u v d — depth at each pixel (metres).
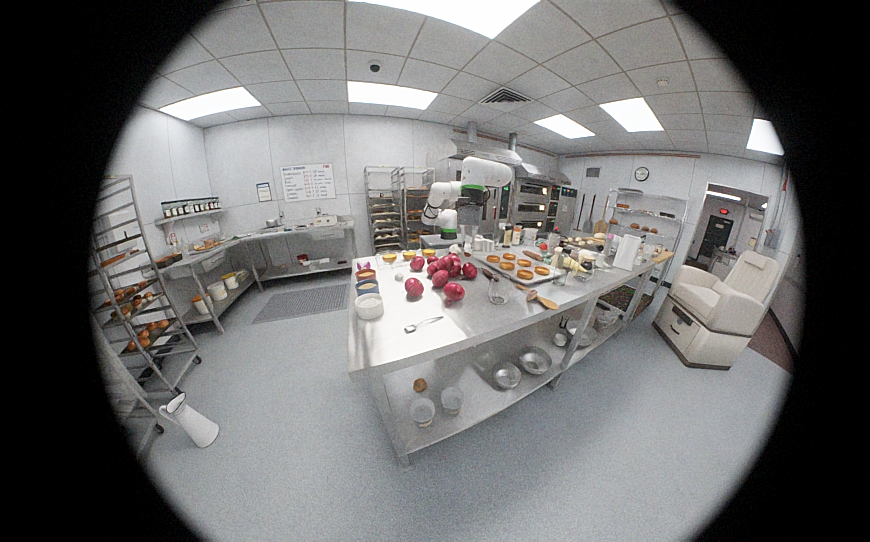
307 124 2.315
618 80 1.208
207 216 1.944
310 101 1.906
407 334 0.521
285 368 1.303
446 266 0.791
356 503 0.618
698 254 5.143
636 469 0.652
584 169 4.083
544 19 0.777
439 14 0.835
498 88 1.881
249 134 1.973
